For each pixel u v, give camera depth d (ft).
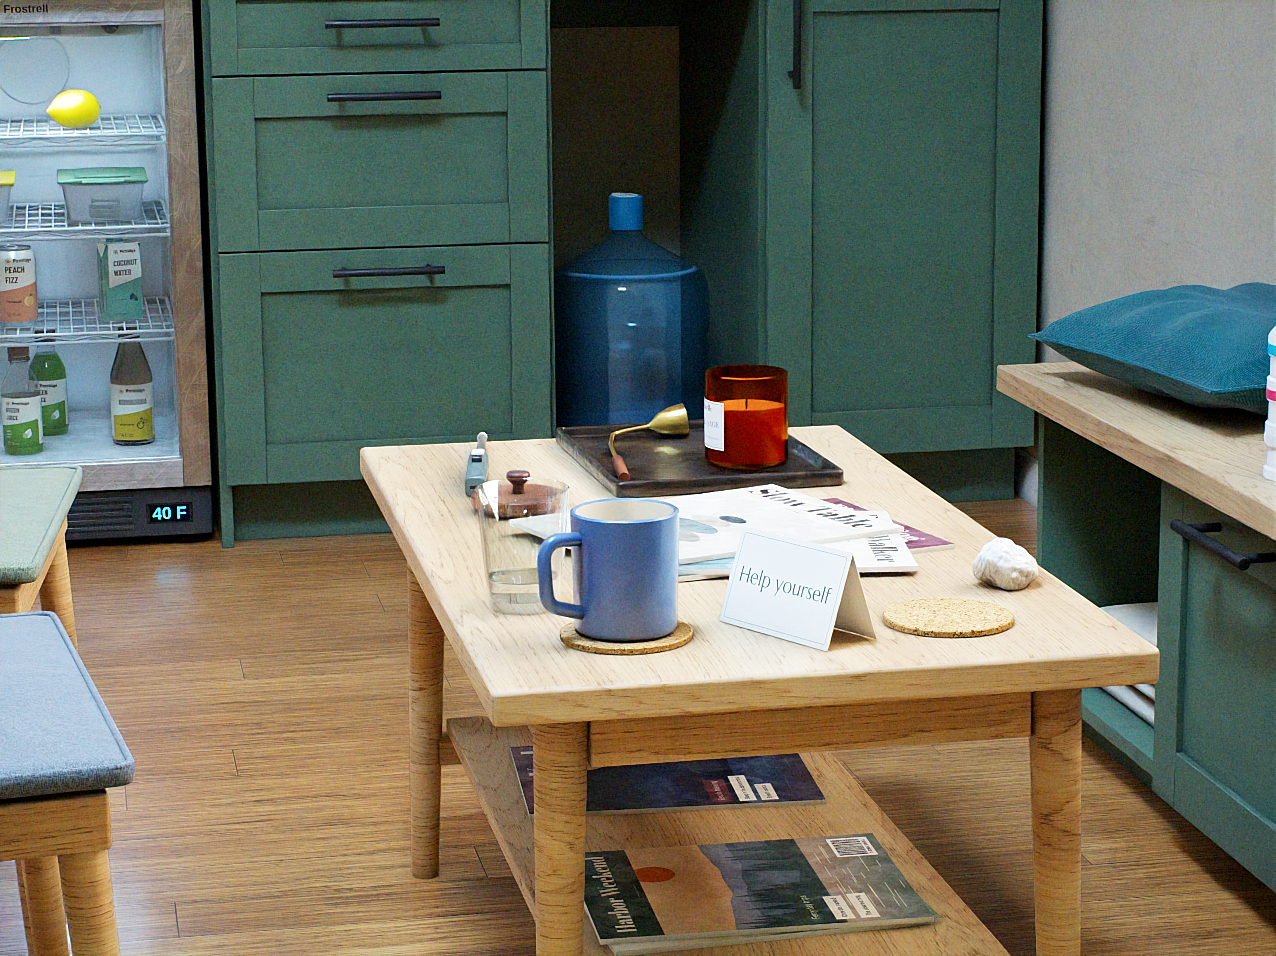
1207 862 9.677
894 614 7.187
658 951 7.436
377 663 12.195
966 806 10.275
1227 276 12.540
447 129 14.050
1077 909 7.191
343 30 13.852
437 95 13.836
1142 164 13.462
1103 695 10.735
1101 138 13.977
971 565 7.768
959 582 7.584
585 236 16.315
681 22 16.056
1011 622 7.125
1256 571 8.831
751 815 8.507
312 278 14.039
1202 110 12.723
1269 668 8.833
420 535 8.172
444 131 14.049
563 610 6.934
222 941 9.033
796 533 7.964
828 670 6.774
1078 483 10.977
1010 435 14.936
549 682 6.680
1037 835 7.161
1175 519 9.122
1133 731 10.285
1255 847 8.944
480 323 14.279
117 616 13.002
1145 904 9.290
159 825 10.140
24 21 13.666
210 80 13.812
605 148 16.235
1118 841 9.893
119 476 14.198
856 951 7.432
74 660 6.941
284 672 12.069
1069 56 14.362
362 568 13.862
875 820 8.453
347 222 14.018
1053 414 10.298
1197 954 8.860
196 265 14.063
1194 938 8.992
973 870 9.618
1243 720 9.052
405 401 14.283
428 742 9.450
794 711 6.968
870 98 14.446
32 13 13.666
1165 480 9.269
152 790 10.528
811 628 6.967
